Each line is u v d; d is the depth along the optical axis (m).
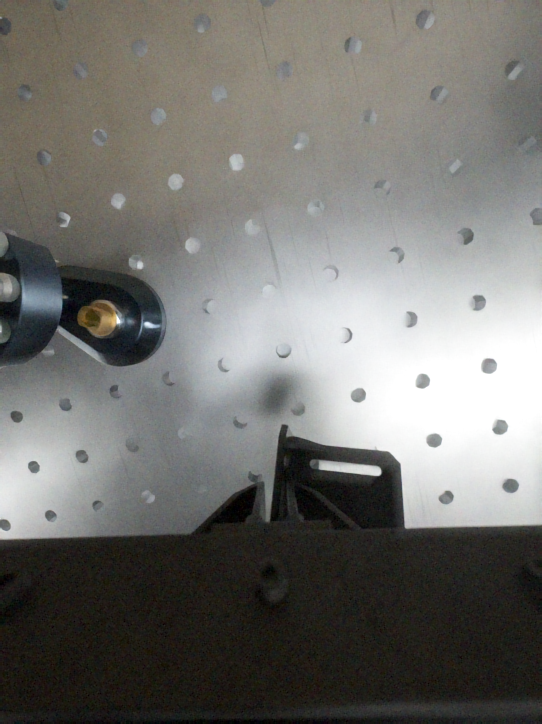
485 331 0.211
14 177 0.230
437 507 0.230
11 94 0.222
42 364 0.246
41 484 0.260
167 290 0.229
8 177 0.230
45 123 0.223
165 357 0.236
